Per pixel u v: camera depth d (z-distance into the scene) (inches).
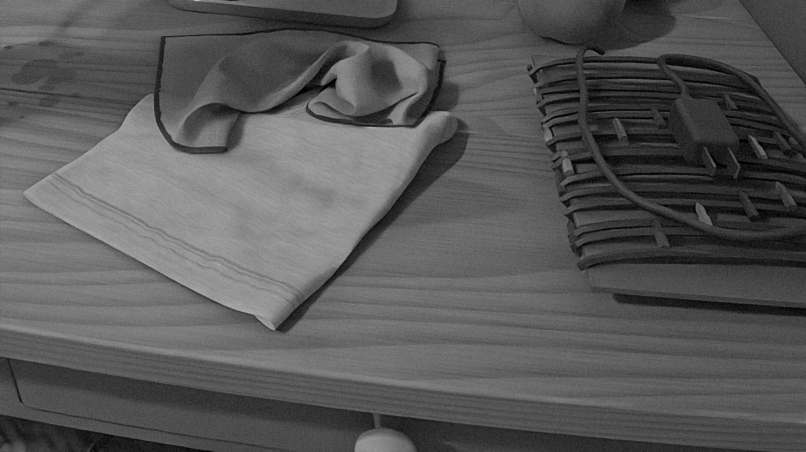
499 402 12.90
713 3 25.33
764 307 14.23
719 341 13.59
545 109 18.98
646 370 13.12
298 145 17.93
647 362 13.27
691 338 13.68
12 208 16.90
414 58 20.18
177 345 13.77
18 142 18.98
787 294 13.52
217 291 14.68
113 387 16.84
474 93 20.82
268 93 20.04
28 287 14.92
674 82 17.94
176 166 17.47
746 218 15.31
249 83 19.94
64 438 33.32
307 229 16.05
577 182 16.42
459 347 13.68
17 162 18.30
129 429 17.86
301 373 13.32
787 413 12.22
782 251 13.77
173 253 15.61
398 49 20.57
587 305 14.45
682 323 13.99
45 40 23.37
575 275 15.12
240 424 16.75
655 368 13.15
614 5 21.51
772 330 13.75
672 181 16.38
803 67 21.88
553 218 16.57
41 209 16.89
